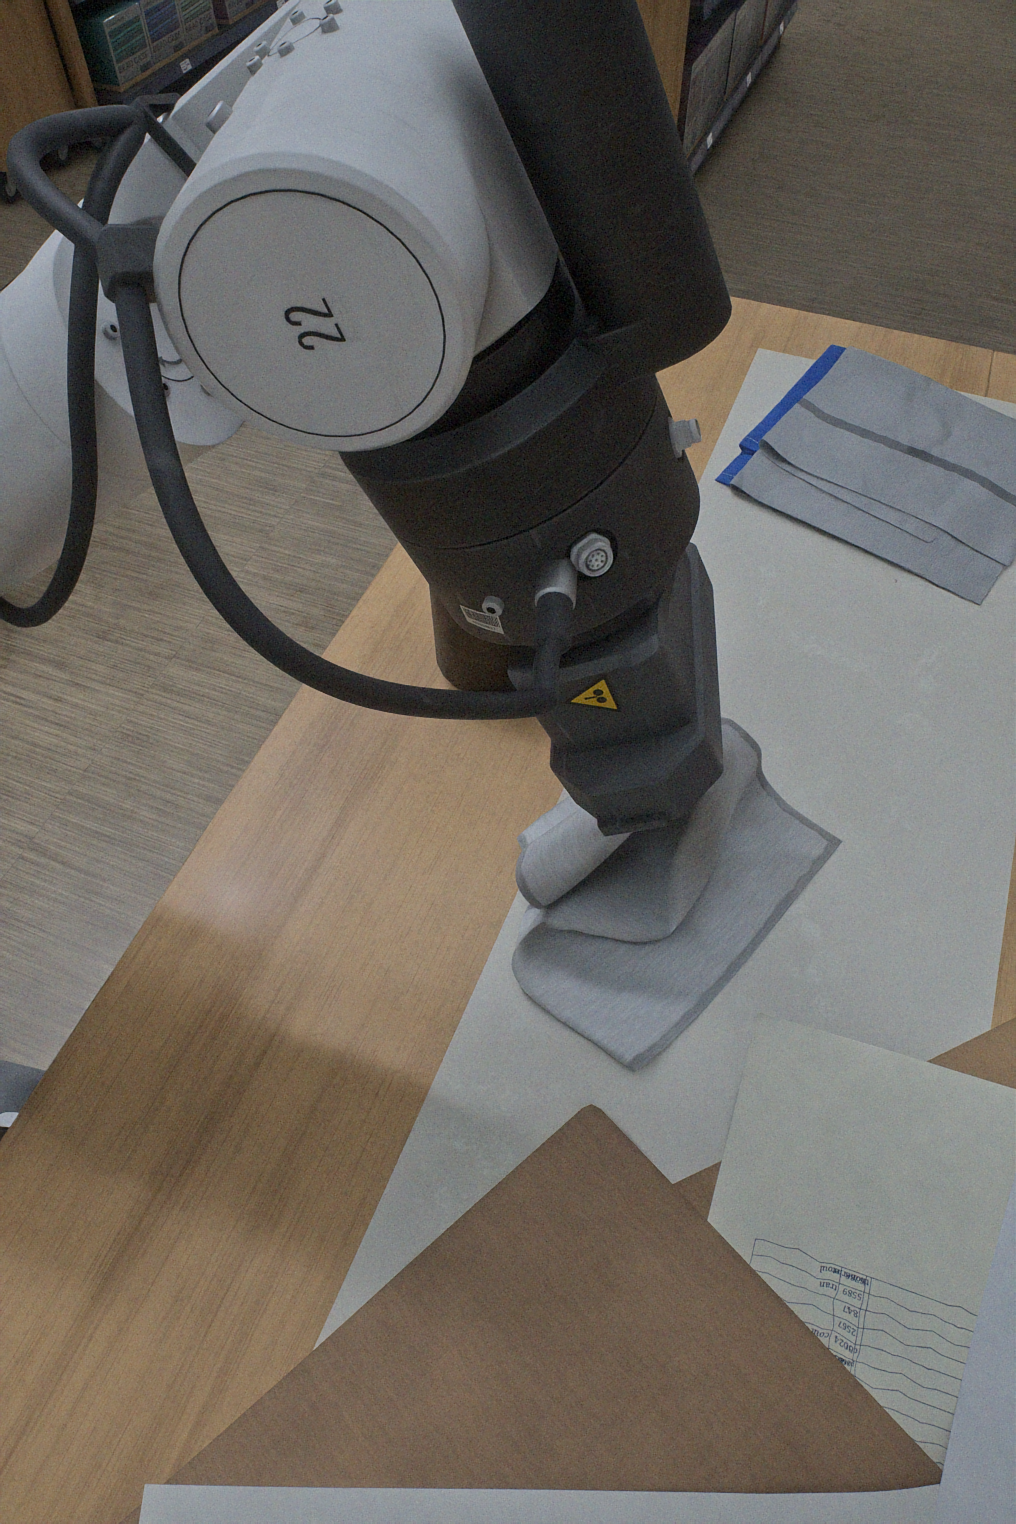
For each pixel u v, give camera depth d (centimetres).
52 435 26.9
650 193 21.9
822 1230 42.0
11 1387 39.5
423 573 30.2
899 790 55.6
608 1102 45.9
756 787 54.3
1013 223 273.5
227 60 25.5
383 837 54.4
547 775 56.6
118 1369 39.9
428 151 19.2
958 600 64.0
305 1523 36.4
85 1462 38.0
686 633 34.2
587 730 33.3
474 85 21.8
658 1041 47.0
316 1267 42.1
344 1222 43.1
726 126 308.8
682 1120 45.3
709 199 281.8
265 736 172.3
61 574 29.4
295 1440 38.0
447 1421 38.1
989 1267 41.0
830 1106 45.2
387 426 21.9
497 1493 36.6
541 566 27.5
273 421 22.1
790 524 68.3
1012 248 265.4
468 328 19.9
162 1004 49.0
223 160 17.9
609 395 25.3
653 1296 40.4
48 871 157.4
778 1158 43.9
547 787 56.2
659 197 22.1
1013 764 56.5
